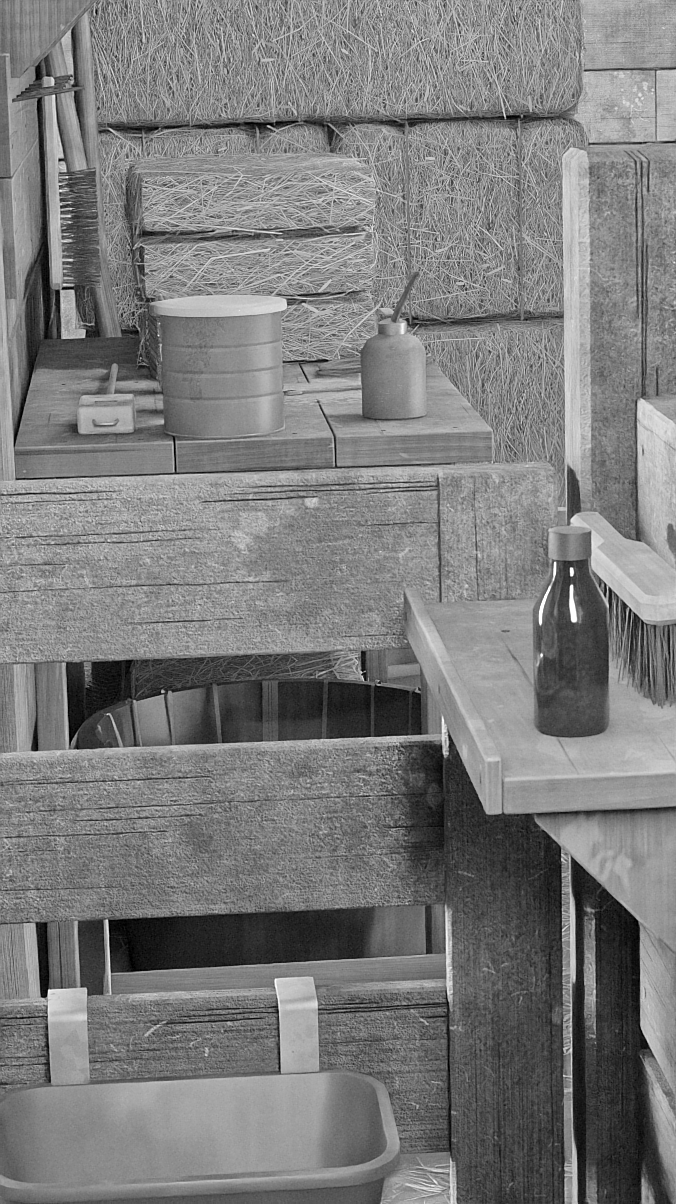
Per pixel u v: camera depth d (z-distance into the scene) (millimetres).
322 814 2305
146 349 4389
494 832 2295
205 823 2300
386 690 4307
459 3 5141
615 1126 2306
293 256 4364
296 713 4360
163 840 2300
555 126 5218
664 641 1817
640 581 1851
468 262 5243
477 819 2292
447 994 2335
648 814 1775
